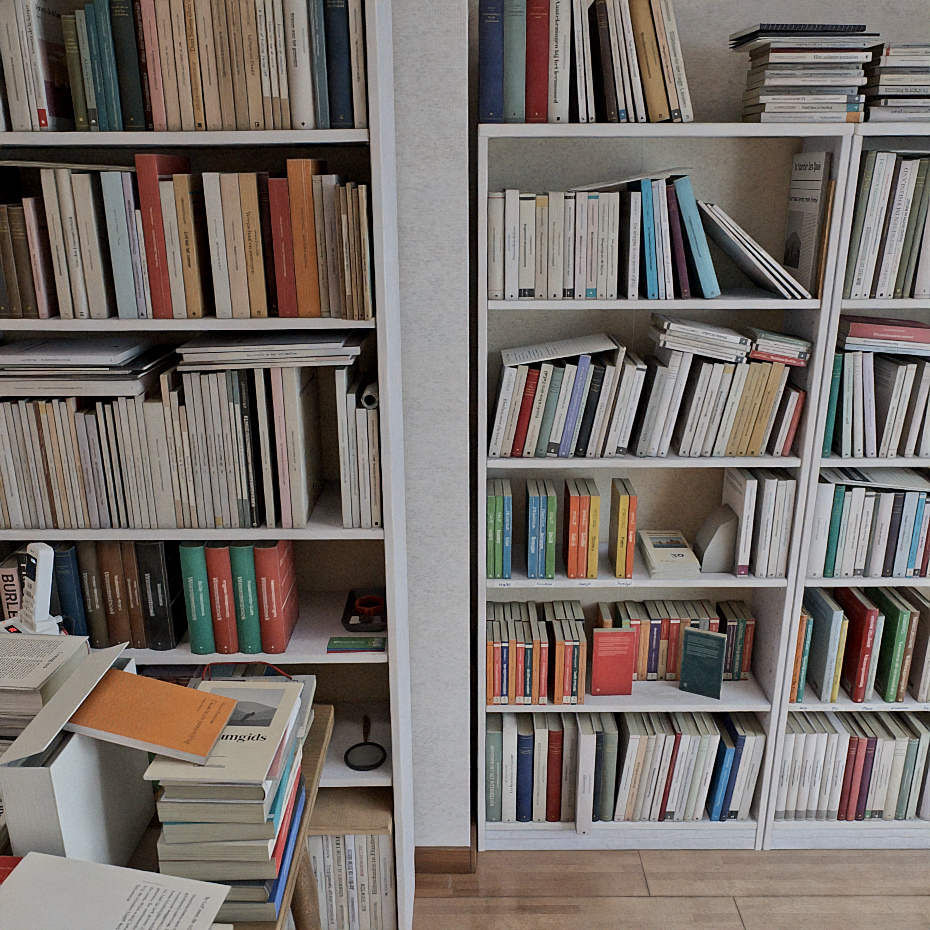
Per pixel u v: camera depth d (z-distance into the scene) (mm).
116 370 1468
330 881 1815
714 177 1918
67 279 1427
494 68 1657
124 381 1476
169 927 942
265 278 1439
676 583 1995
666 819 2209
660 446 1910
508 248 1767
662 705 2101
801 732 2142
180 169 1488
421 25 1577
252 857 1099
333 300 1436
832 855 2216
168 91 1338
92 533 1558
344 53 1323
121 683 1160
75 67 1327
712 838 2226
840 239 1757
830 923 2015
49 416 1499
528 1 1627
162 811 1086
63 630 1576
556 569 2049
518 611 2190
